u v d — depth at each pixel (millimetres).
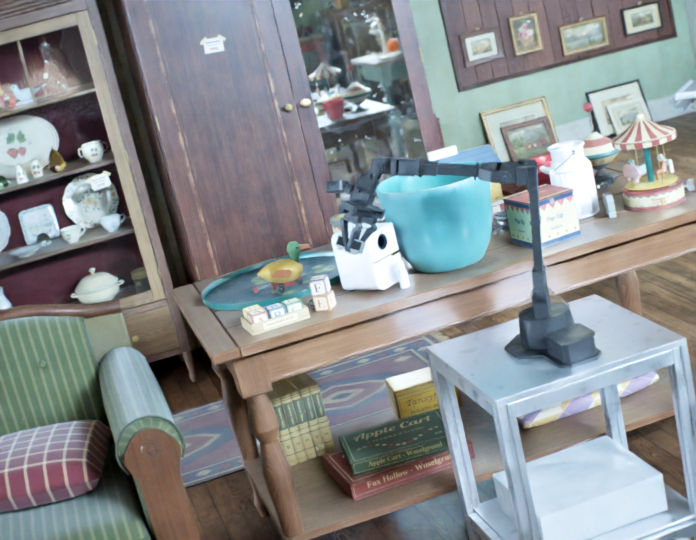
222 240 5071
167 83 4881
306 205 5131
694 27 8363
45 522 3114
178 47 4865
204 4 4856
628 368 2866
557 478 3162
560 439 3513
